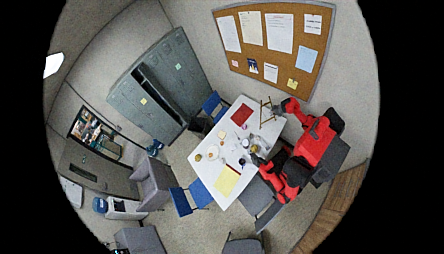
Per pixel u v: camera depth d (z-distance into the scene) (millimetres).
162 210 1519
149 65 1585
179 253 943
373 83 189
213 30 1201
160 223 1388
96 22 801
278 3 497
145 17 1546
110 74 1481
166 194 1373
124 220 1131
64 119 914
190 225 1283
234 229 1075
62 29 281
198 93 2517
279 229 832
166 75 1852
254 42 877
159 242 1058
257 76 1153
